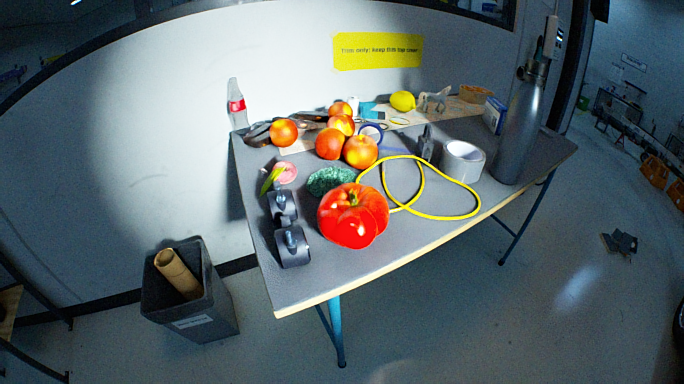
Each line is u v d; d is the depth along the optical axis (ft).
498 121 2.124
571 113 7.687
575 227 4.199
